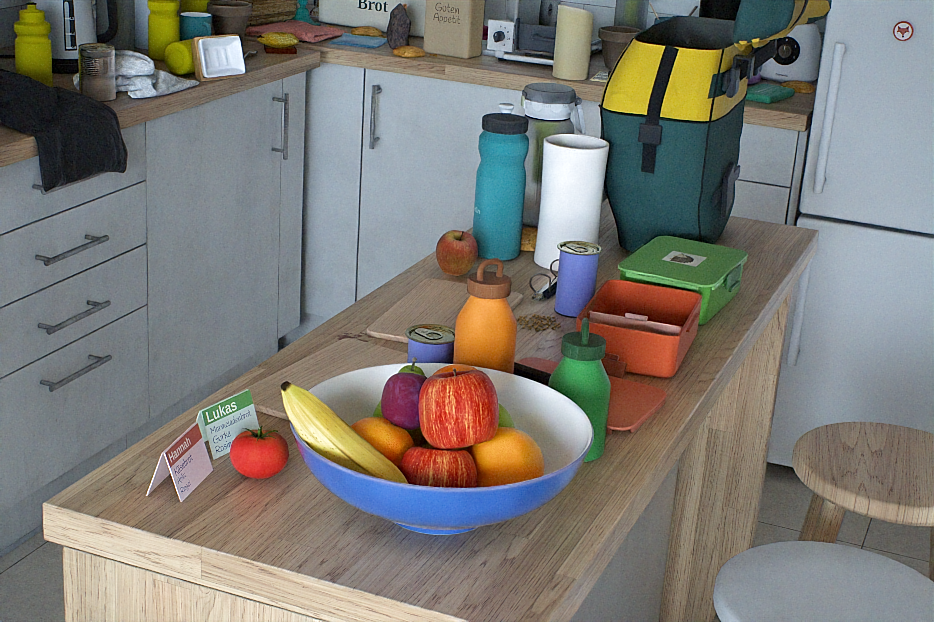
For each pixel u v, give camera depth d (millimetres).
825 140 3296
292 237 3888
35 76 3085
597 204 2138
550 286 2035
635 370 1790
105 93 3043
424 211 3884
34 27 3051
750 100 3502
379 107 3843
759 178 3513
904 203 3332
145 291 3275
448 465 1324
